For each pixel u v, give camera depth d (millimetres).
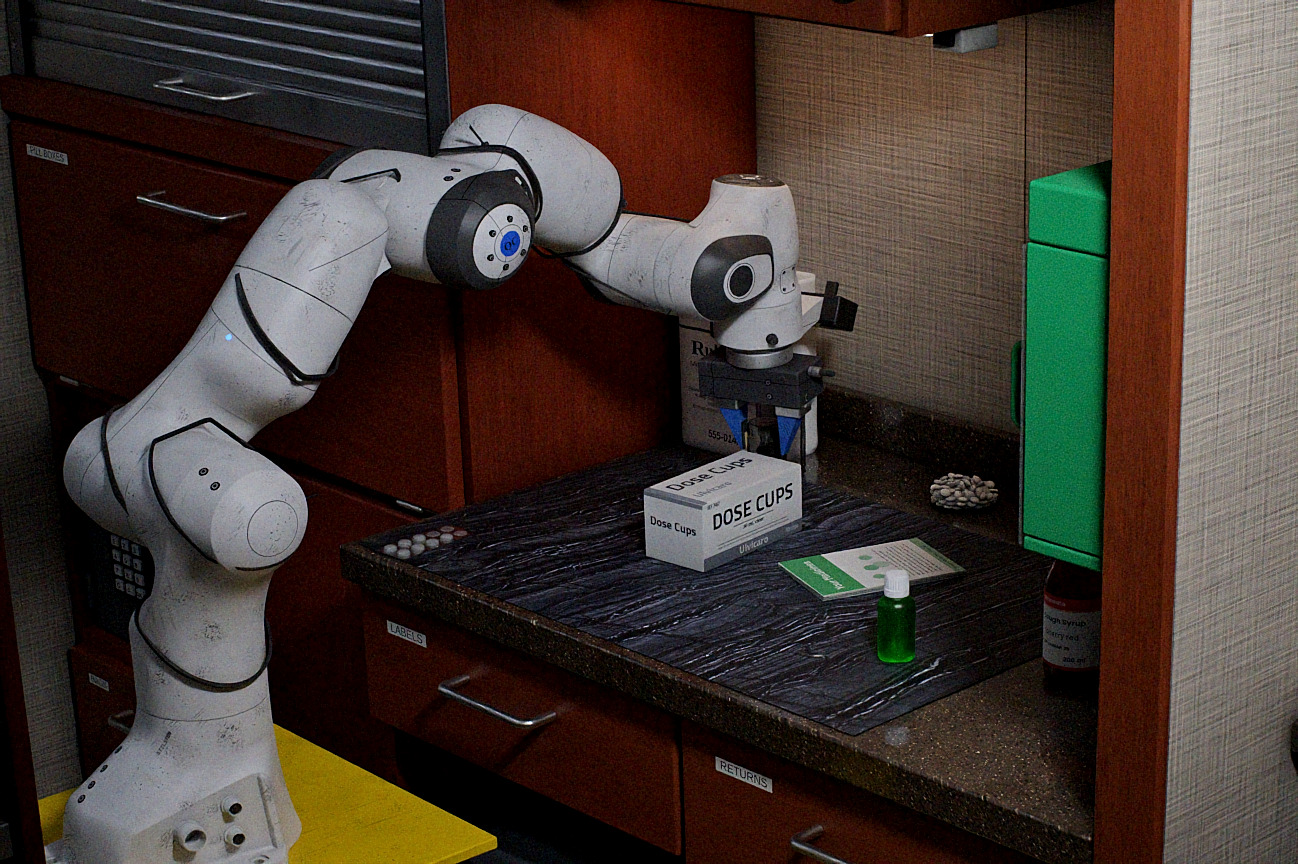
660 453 3034
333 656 3156
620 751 2568
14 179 3437
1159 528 1994
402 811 2404
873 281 2993
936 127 2867
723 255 2631
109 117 3214
